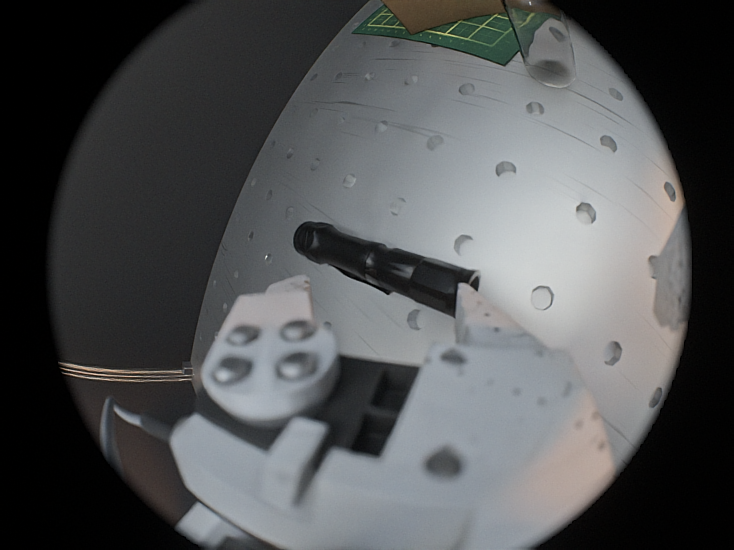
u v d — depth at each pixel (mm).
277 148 273
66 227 138
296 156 246
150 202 229
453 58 152
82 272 180
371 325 170
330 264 177
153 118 178
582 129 99
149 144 192
